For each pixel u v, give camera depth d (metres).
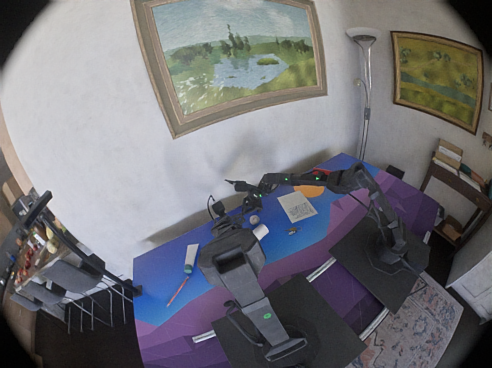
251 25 0.511
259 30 0.542
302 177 0.518
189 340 0.372
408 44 0.448
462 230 0.536
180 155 0.761
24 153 0.223
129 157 0.625
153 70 0.449
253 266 0.214
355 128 1.435
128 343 0.710
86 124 0.431
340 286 0.439
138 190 0.723
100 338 0.660
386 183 0.760
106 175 0.592
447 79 0.324
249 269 0.192
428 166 0.875
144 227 0.836
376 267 0.414
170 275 0.613
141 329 0.392
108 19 0.211
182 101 0.602
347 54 0.892
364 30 0.564
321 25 0.661
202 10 0.377
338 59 0.885
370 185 0.357
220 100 0.684
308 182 0.493
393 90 0.887
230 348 0.330
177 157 0.758
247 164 0.996
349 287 0.424
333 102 1.091
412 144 0.970
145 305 0.489
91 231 0.642
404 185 0.699
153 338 0.366
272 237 0.690
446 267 0.570
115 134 0.539
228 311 0.212
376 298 0.351
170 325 0.420
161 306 0.488
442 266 0.607
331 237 0.611
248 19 0.484
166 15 0.328
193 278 0.590
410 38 0.387
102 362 0.429
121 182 0.653
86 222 0.606
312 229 0.671
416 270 0.324
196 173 0.856
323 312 0.369
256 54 0.621
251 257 0.212
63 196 0.471
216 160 0.879
